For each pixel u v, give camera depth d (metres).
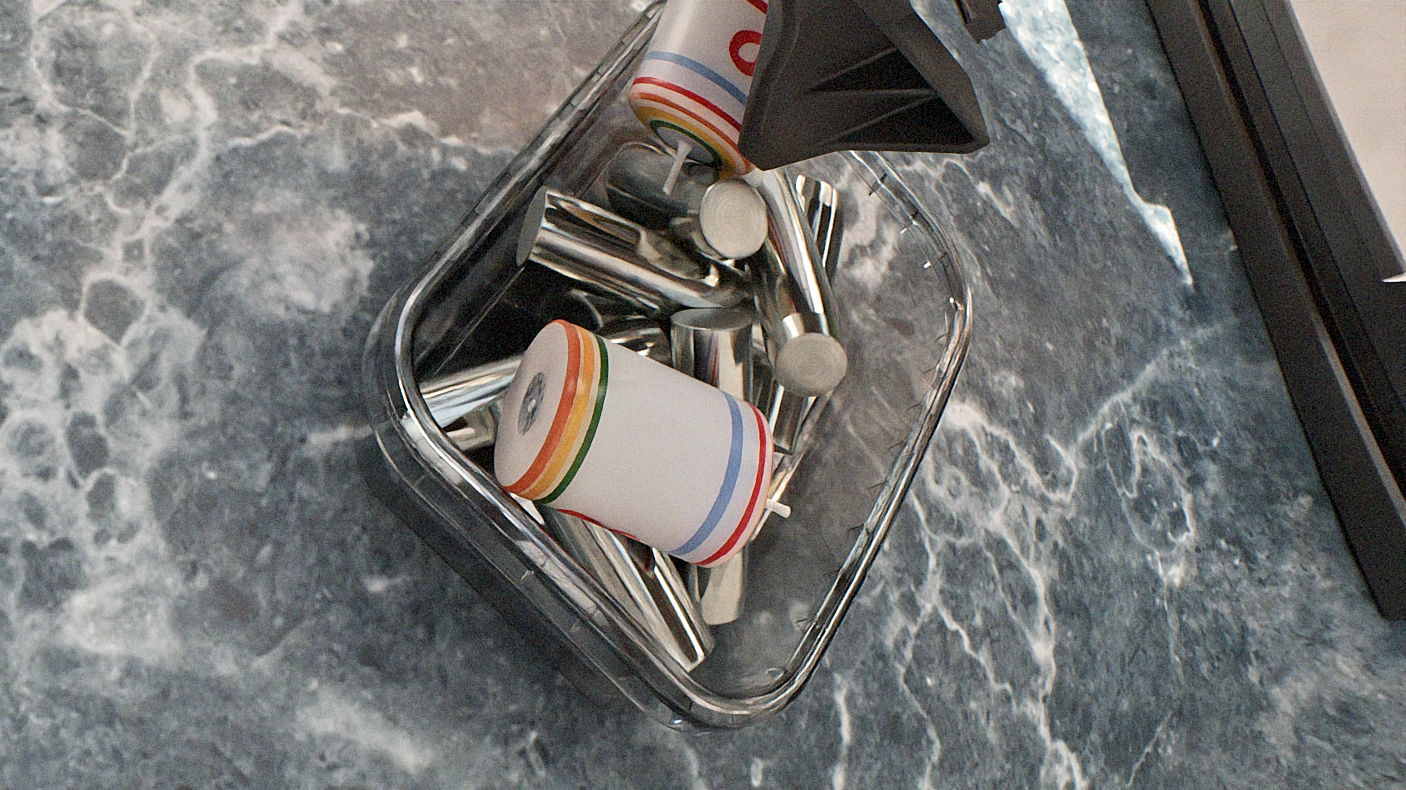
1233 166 0.419
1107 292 0.405
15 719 0.338
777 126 0.278
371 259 0.372
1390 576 0.379
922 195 0.401
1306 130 0.398
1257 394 0.403
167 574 0.348
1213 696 0.368
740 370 0.309
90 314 0.363
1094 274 0.406
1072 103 0.428
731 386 0.310
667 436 0.268
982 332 0.390
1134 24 0.446
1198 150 0.431
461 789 0.341
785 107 0.270
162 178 0.373
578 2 0.402
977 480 0.376
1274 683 0.372
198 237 0.370
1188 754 0.362
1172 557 0.380
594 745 0.346
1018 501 0.377
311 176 0.377
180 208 0.372
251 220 0.372
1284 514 0.390
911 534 0.369
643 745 0.347
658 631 0.306
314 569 0.351
